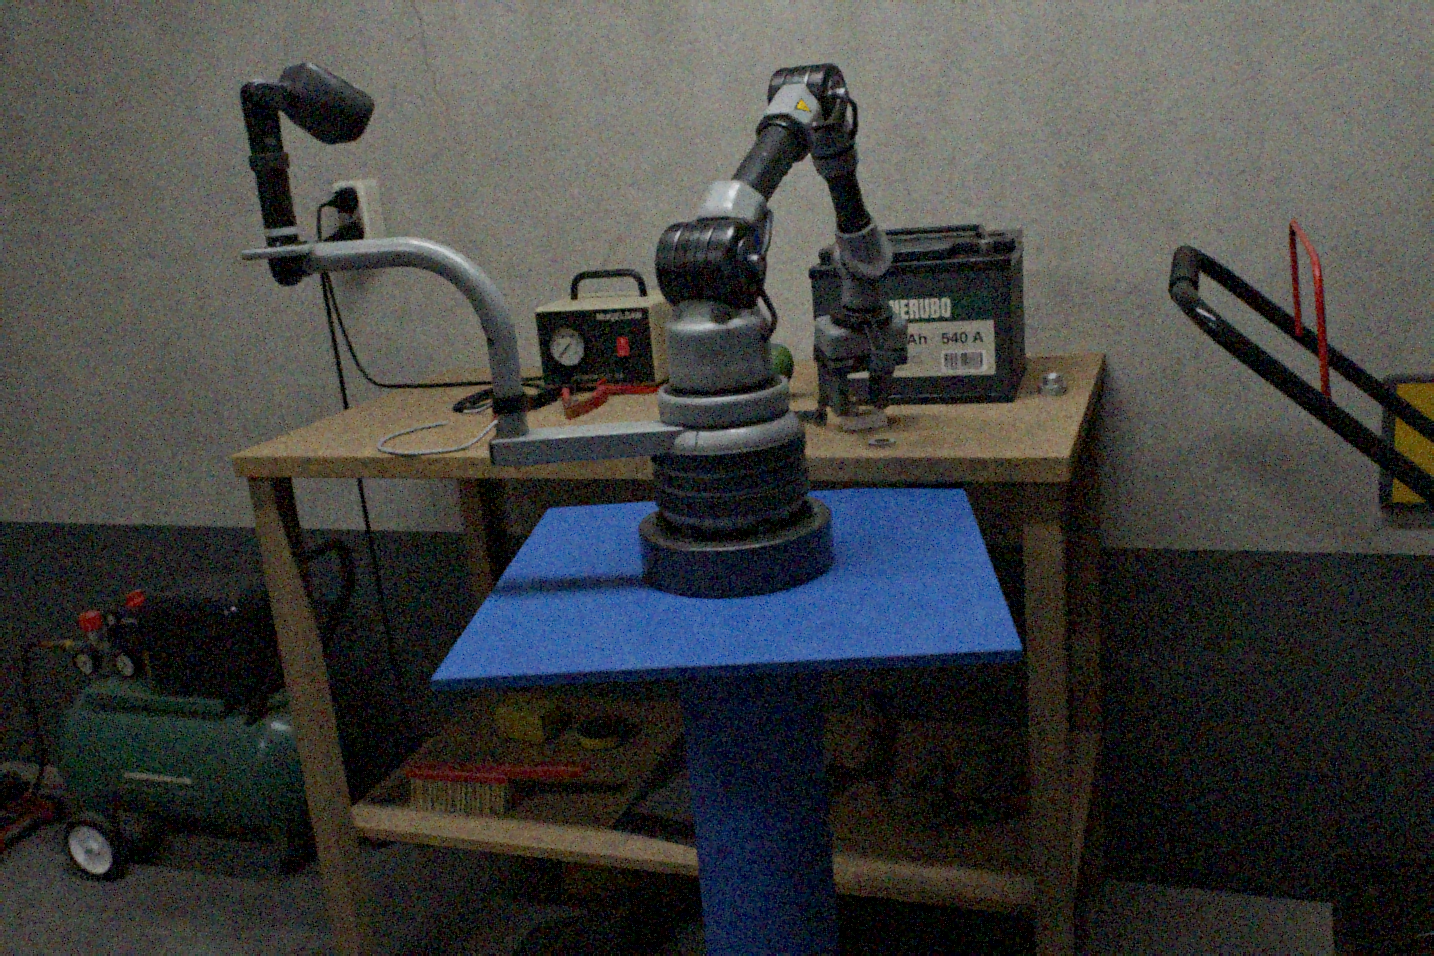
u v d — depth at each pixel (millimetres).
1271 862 1968
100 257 2392
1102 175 1782
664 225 2012
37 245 2433
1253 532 1845
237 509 2447
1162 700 1955
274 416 2360
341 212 2126
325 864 1861
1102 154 1775
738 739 1198
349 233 2114
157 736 2241
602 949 1911
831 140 1322
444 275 1138
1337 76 1657
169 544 2527
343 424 1830
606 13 1950
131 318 2407
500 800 1894
